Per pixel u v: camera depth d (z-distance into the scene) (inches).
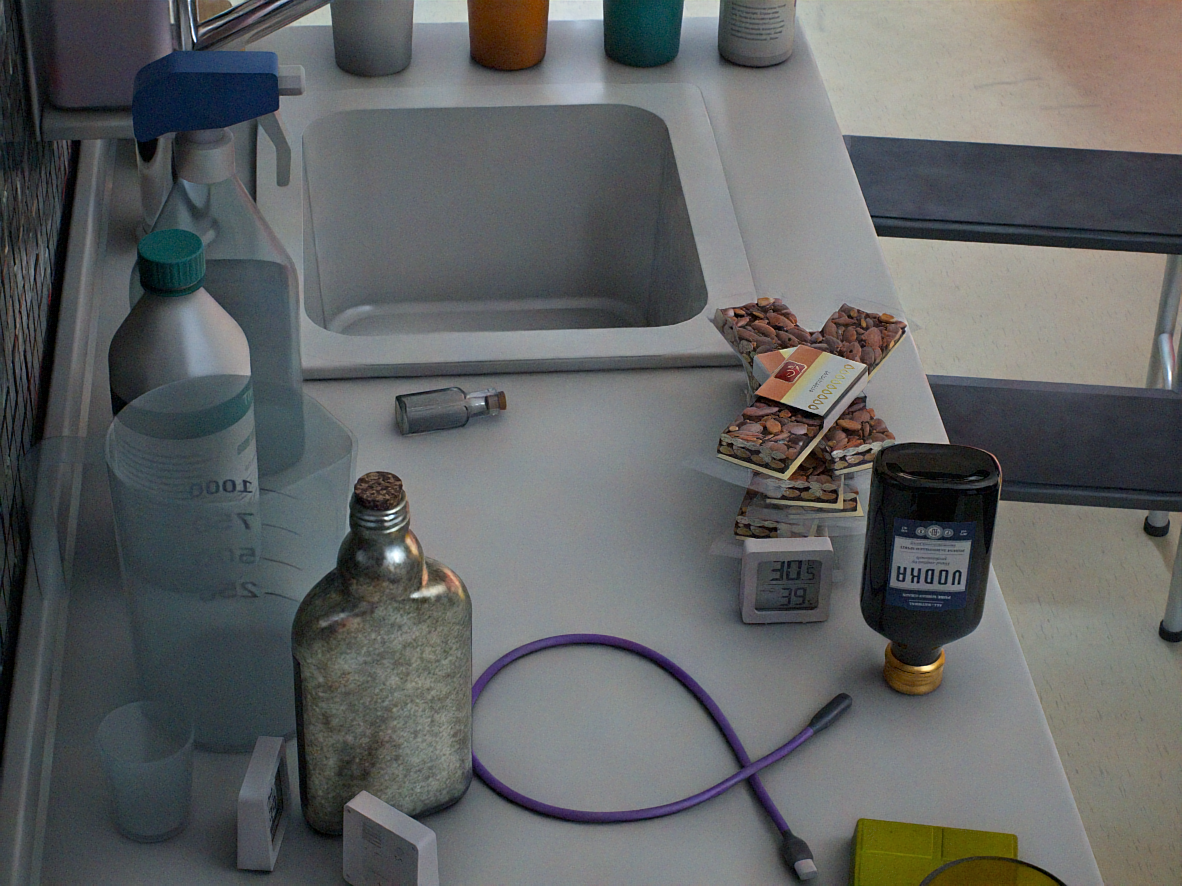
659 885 50.84
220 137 57.08
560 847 51.62
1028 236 109.18
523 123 75.51
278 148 57.30
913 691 55.41
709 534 59.88
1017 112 149.19
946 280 134.45
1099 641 111.37
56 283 64.71
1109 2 160.88
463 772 51.87
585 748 53.96
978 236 109.36
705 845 51.76
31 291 59.54
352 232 76.68
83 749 53.58
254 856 50.56
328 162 75.21
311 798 51.00
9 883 48.28
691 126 74.39
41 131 60.72
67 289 64.65
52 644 55.44
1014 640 57.09
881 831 51.27
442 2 158.74
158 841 51.49
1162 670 109.94
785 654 56.52
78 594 57.61
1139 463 108.71
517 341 65.27
